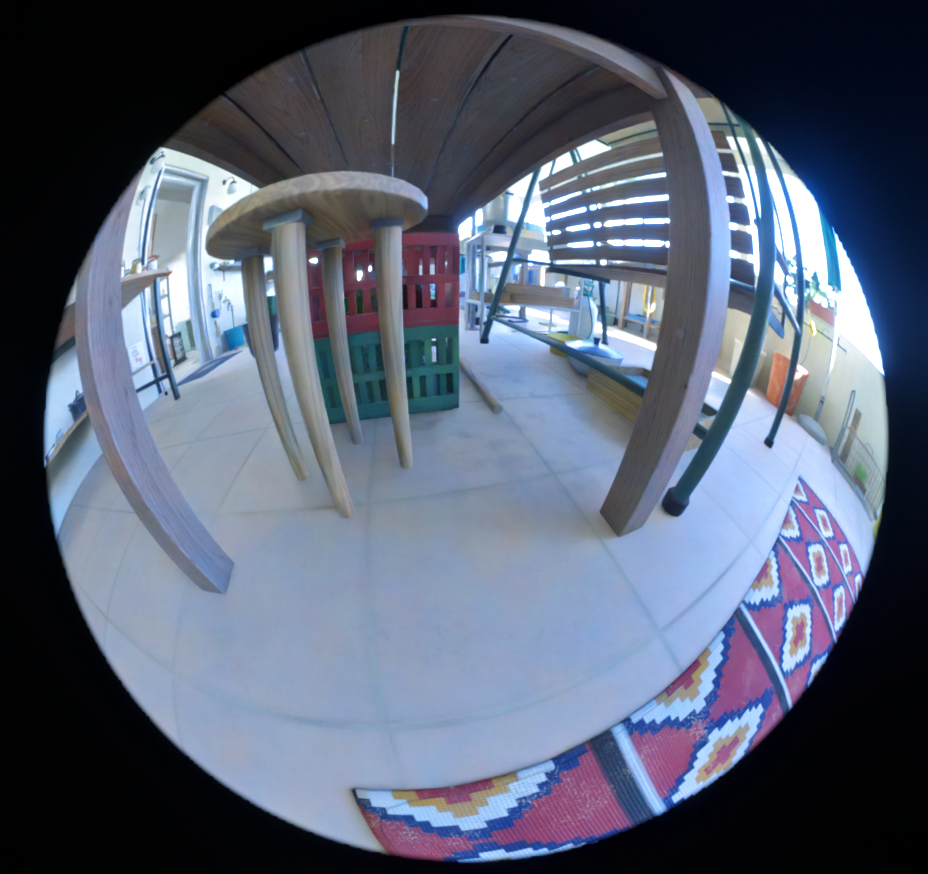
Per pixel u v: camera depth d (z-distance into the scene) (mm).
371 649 216
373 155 382
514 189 3806
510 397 761
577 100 134
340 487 346
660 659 175
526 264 2192
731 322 1473
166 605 151
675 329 210
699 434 338
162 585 174
